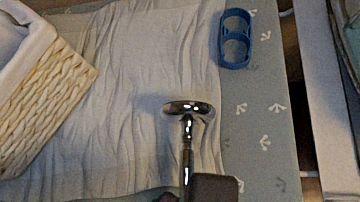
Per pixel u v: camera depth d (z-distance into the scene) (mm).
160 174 349
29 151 380
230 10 384
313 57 373
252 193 321
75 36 462
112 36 443
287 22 715
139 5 449
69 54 344
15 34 399
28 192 388
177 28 416
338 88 352
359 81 331
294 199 309
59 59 338
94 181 370
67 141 401
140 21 438
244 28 392
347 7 332
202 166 342
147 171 355
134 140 376
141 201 349
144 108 388
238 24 397
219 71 380
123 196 356
